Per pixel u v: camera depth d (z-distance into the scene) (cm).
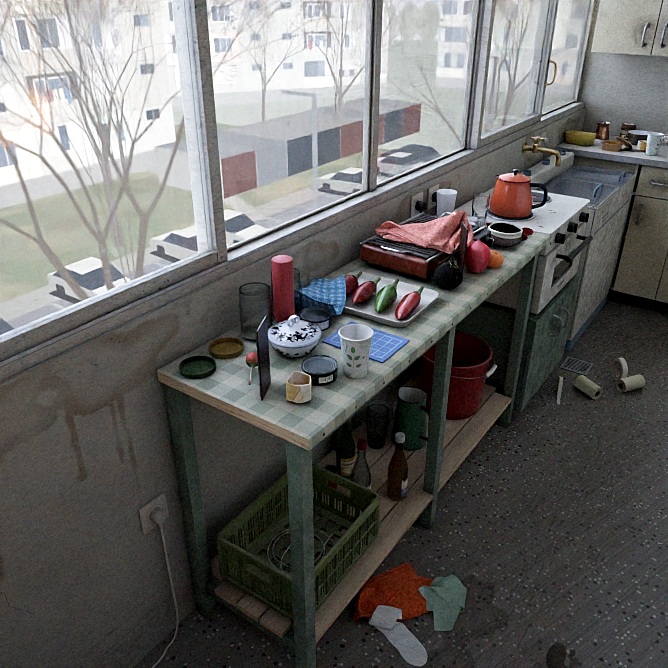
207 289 159.9
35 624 144.2
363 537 190.0
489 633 187.7
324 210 203.5
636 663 179.6
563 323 293.2
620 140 351.4
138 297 144.4
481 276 200.9
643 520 227.4
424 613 192.7
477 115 270.1
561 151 346.9
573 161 360.5
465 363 266.0
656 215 345.2
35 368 125.8
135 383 148.8
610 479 246.1
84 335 134.2
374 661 179.7
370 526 191.8
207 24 138.9
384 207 221.4
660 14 327.9
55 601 147.2
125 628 170.4
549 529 223.4
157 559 173.3
